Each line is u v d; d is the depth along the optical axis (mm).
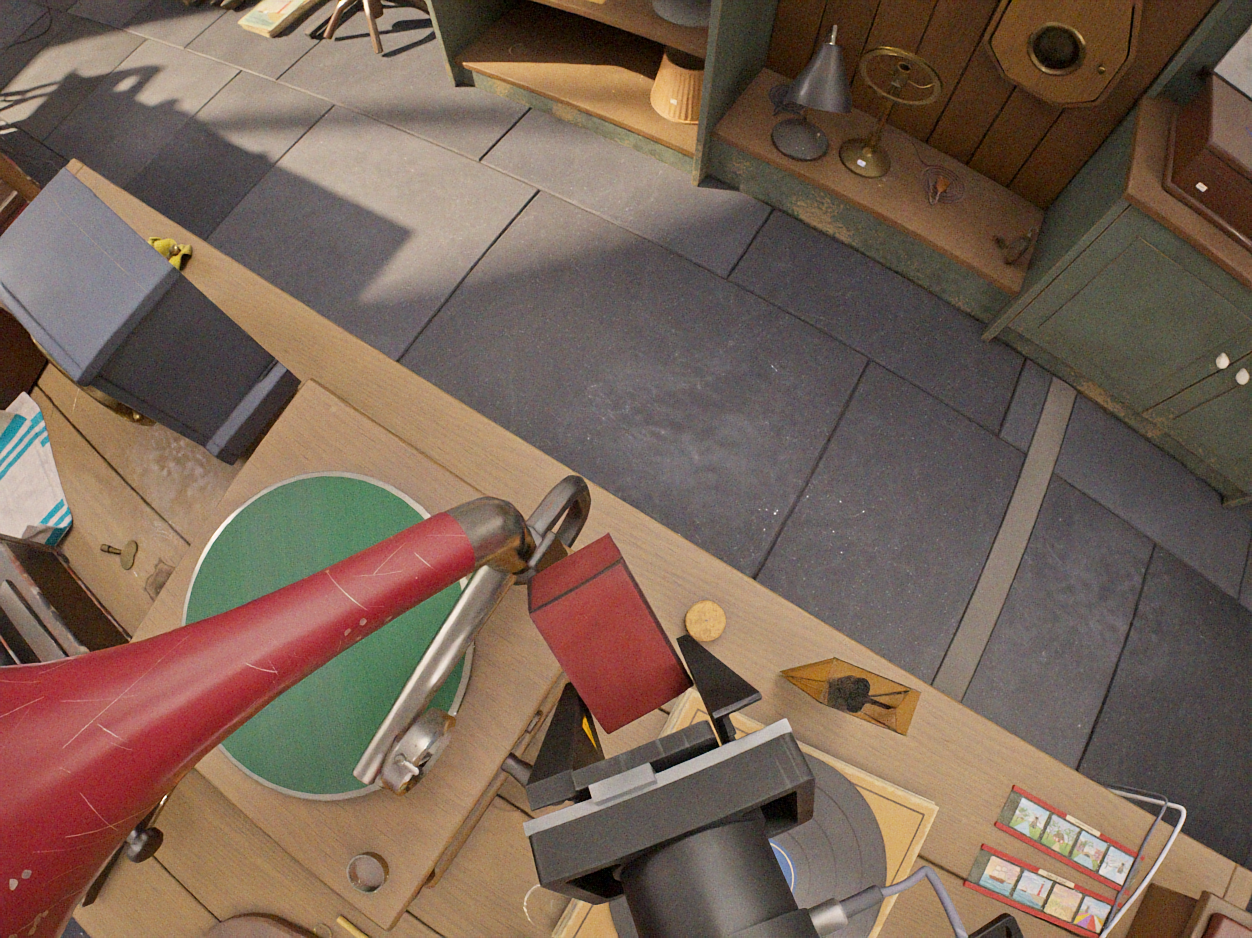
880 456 1401
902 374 1461
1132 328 1131
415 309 1538
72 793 146
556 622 274
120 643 524
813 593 1313
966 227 1377
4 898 117
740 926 163
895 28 1228
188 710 186
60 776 144
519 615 444
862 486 1380
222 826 509
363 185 1672
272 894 490
